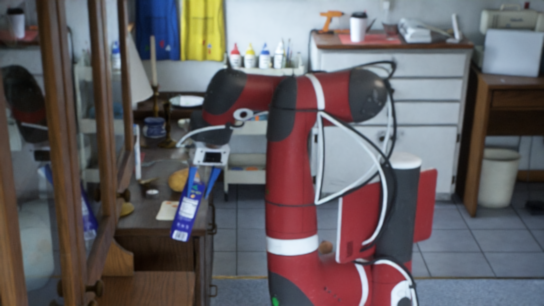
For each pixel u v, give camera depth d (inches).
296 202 74.86
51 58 53.74
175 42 214.30
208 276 147.70
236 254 191.59
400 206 76.44
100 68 72.08
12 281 44.26
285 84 72.96
